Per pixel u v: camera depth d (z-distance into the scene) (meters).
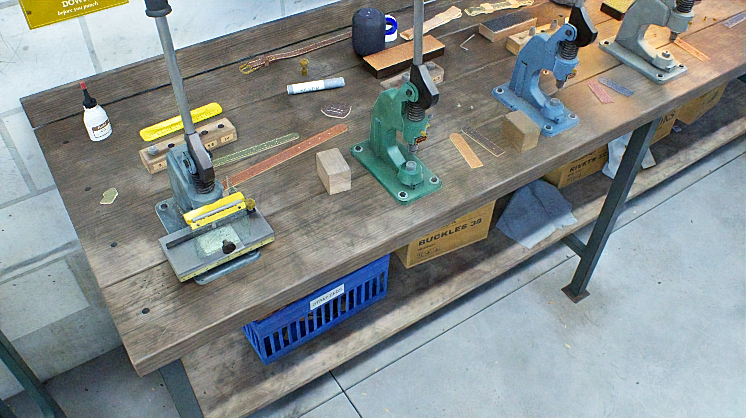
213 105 1.354
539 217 2.000
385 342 1.941
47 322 1.680
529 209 2.033
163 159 1.196
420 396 1.816
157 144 1.217
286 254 1.071
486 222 1.898
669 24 1.402
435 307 1.775
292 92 1.383
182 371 1.069
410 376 1.861
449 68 1.479
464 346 1.936
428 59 1.495
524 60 1.324
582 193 2.112
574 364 1.898
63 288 1.638
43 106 1.277
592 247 1.899
